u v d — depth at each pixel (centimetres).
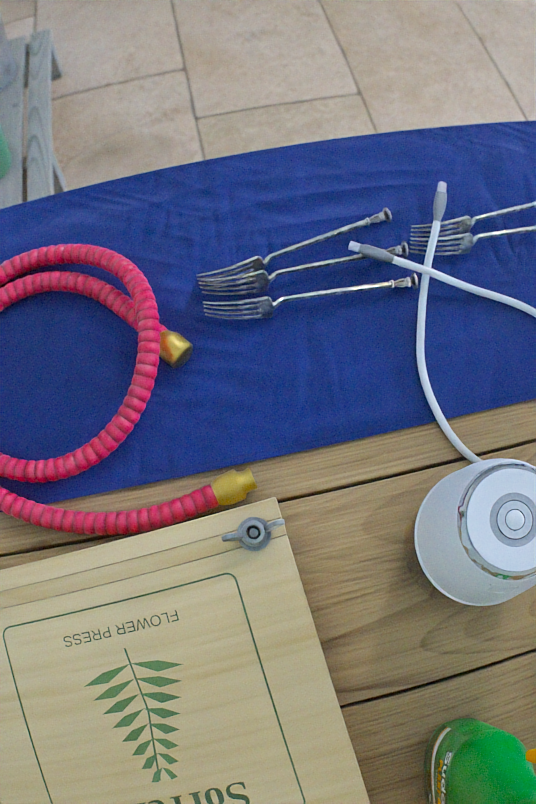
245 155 55.9
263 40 177.3
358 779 37.6
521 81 174.2
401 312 51.2
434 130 57.2
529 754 26.7
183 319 50.9
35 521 44.7
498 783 29.9
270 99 169.2
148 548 42.2
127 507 46.6
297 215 53.9
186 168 55.5
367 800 37.1
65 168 162.0
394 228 53.6
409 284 51.0
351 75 172.7
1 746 37.7
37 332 50.6
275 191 54.7
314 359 49.9
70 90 171.4
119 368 49.6
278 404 48.8
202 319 50.9
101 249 50.4
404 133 57.0
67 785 37.1
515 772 30.3
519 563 33.7
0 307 50.2
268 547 42.3
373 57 175.4
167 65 174.0
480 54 177.5
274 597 41.3
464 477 36.2
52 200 54.6
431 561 37.9
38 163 143.3
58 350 50.1
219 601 41.2
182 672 39.8
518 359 50.1
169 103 168.9
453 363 49.9
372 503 46.9
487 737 34.1
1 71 146.8
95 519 44.8
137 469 47.2
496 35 181.0
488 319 51.1
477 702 42.3
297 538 46.1
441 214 51.1
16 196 140.4
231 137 164.7
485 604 38.7
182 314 51.0
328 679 39.7
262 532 41.3
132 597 41.2
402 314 51.2
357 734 41.8
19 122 147.9
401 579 45.2
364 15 182.0
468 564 34.3
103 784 37.2
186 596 41.3
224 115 167.2
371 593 44.9
